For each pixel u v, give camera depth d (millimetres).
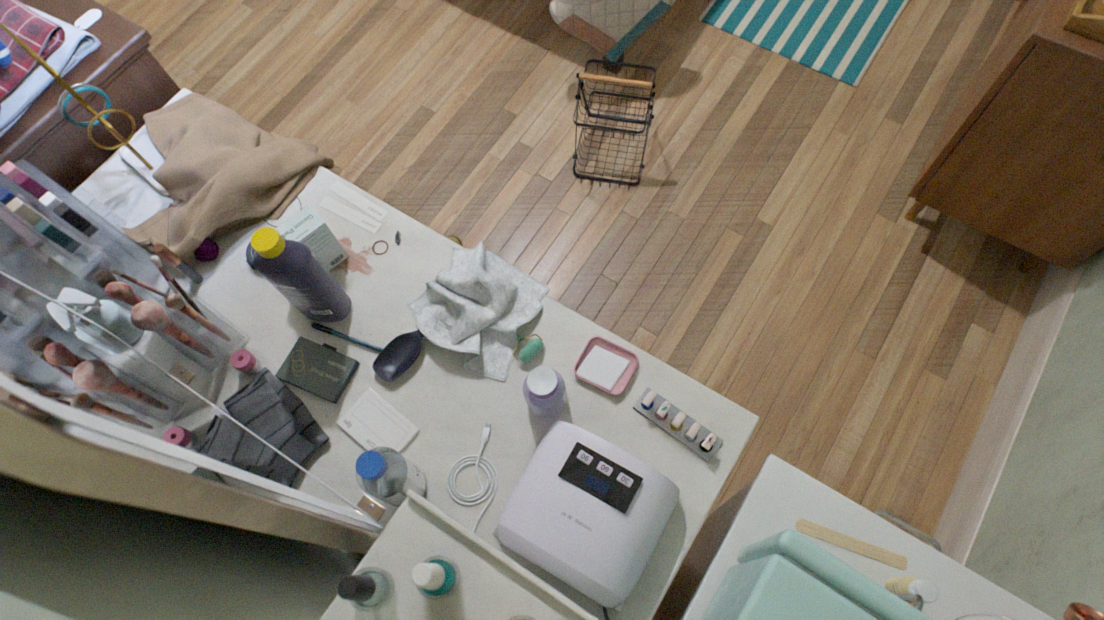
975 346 1828
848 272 1925
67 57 1162
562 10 1940
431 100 2216
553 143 2133
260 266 938
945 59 2202
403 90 2236
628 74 2227
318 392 1042
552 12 1966
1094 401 1320
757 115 2146
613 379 1043
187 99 1288
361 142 2161
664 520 922
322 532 622
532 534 883
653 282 1935
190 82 2279
